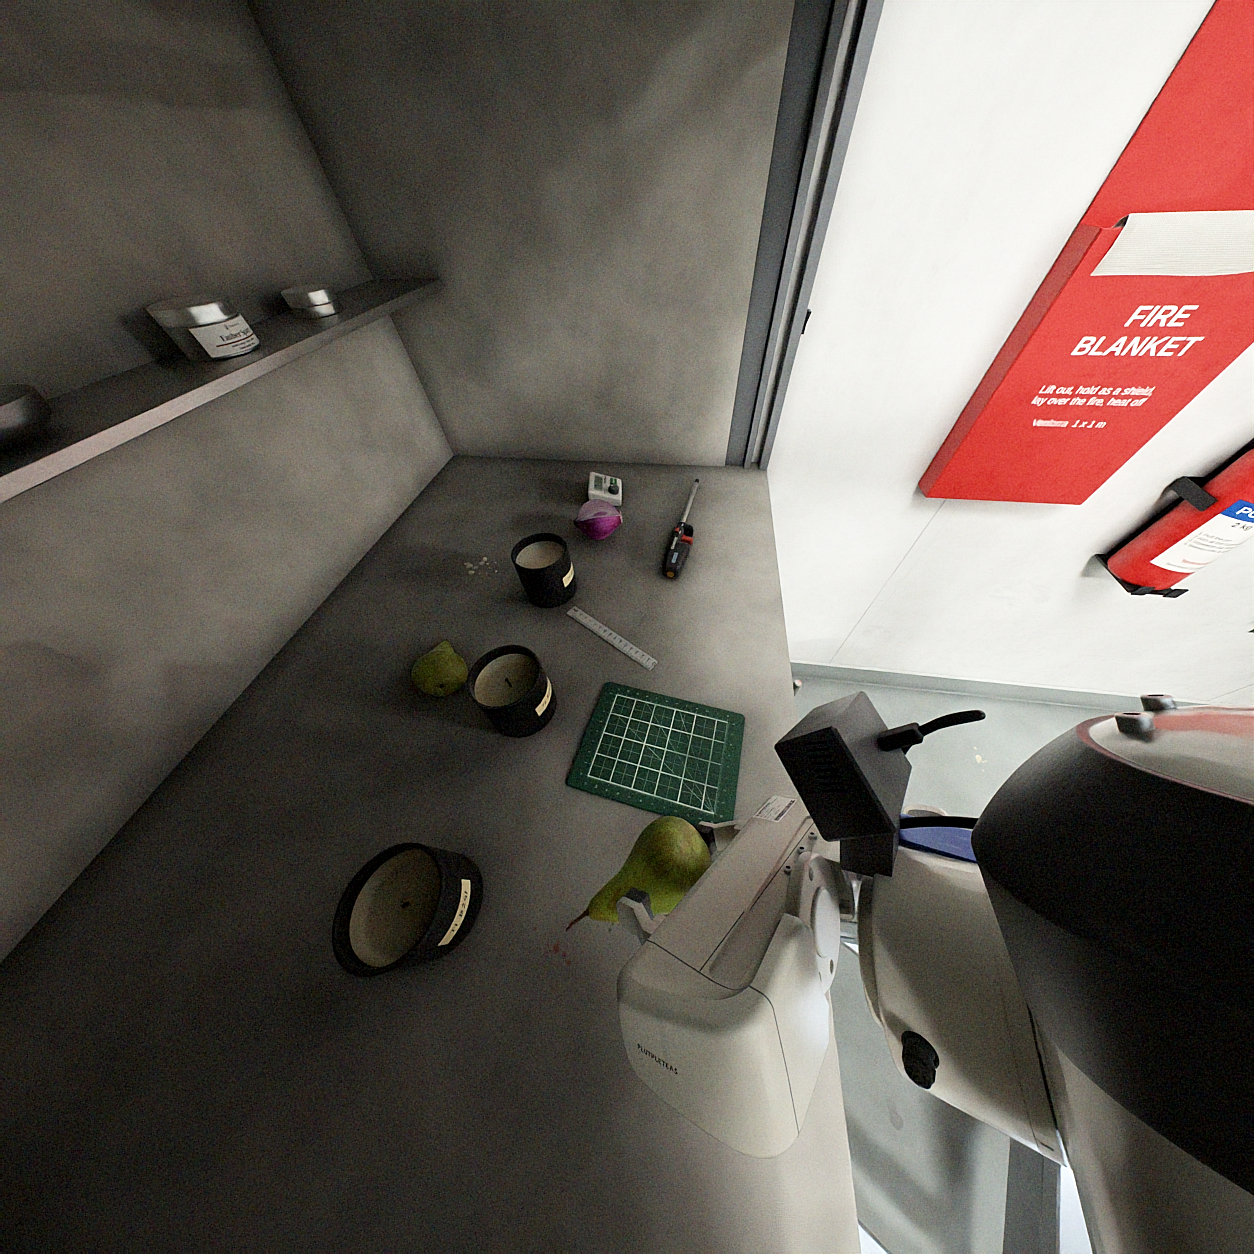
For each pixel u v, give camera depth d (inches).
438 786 16.03
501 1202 9.57
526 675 16.79
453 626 21.54
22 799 13.02
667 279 22.45
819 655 53.09
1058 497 28.61
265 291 18.72
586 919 13.06
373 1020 11.70
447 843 14.67
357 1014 11.79
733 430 29.10
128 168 14.07
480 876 13.80
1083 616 40.39
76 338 13.26
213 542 17.58
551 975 12.19
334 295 18.72
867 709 7.63
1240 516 25.54
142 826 15.45
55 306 12.78
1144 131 16.94
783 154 18.34
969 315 22.82
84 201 13.17
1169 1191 2.19
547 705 16.90
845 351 25.10
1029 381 23.23
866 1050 33.92
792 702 17.86
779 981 5.83
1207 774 2.33
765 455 29.74
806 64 16.34
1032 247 20.31
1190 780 2.36
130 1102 10.83
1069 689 50.71
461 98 18.26
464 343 26.78
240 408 18.14
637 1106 10.46
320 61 18.00
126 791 15.50
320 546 22.67
